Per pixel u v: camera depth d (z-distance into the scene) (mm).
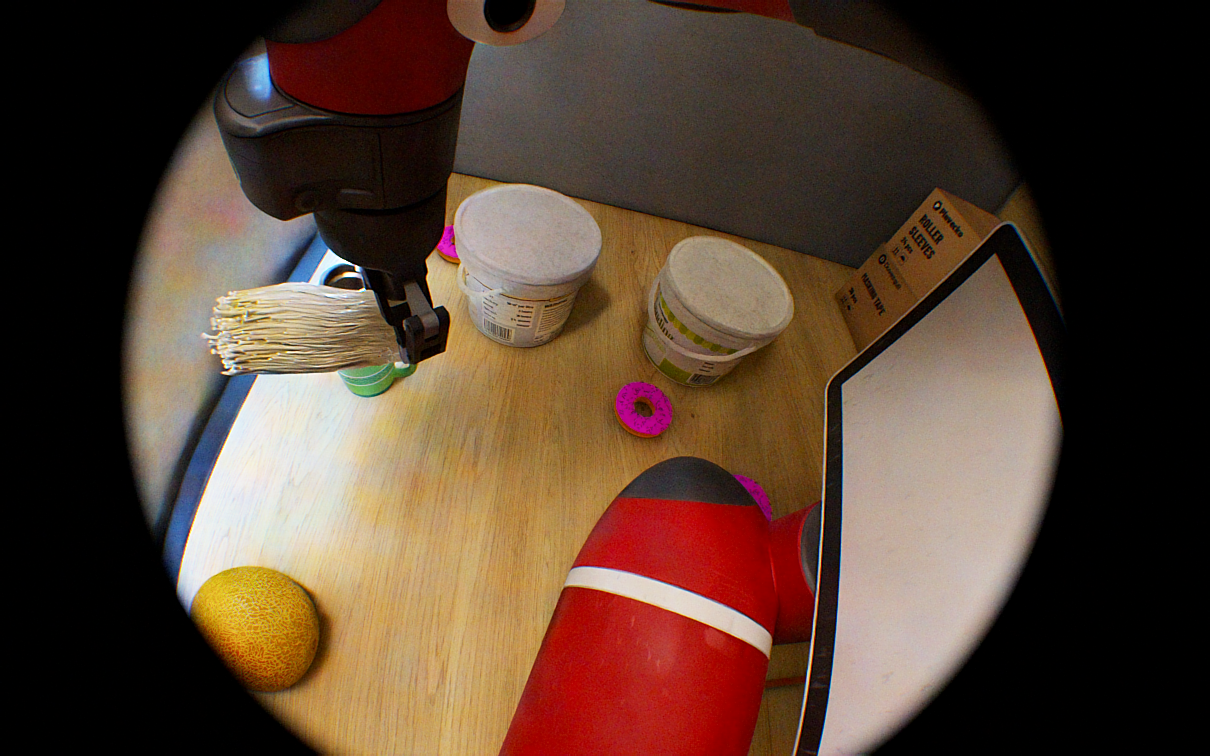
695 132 926
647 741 164
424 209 207
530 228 646
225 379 589
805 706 172
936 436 177
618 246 998
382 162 164
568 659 202
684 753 161
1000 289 169
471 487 592
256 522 489
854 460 230
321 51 116
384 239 208
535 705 196
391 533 530
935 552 150
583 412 709
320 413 595
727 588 212
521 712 203
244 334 259
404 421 623
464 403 665
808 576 216
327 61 119
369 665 439
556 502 610
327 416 596
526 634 502
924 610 141
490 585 526
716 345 678
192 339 500
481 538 556
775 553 244
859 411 246
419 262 240
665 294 685
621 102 875
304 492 528
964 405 168
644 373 792
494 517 576
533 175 1022
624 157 981
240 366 269
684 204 1085
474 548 547
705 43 769
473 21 127
